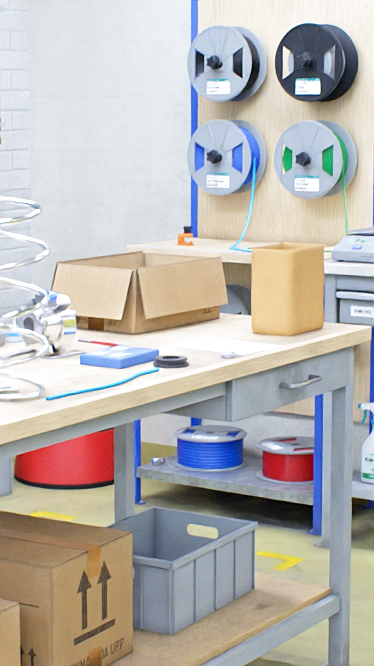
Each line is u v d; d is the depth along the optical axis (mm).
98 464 5789
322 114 5416
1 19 5977
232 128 5455
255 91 5508
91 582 3299
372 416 5449
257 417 5755
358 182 5372
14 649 3103
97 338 3658
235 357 3395
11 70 6049
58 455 5756
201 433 5577
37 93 6127
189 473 5458
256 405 3459
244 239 5647
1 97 6013
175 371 3225
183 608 3607
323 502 5018
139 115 5878
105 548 3336
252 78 5474
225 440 5474
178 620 3591
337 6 5336
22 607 3220
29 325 3415
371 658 4042
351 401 3857
